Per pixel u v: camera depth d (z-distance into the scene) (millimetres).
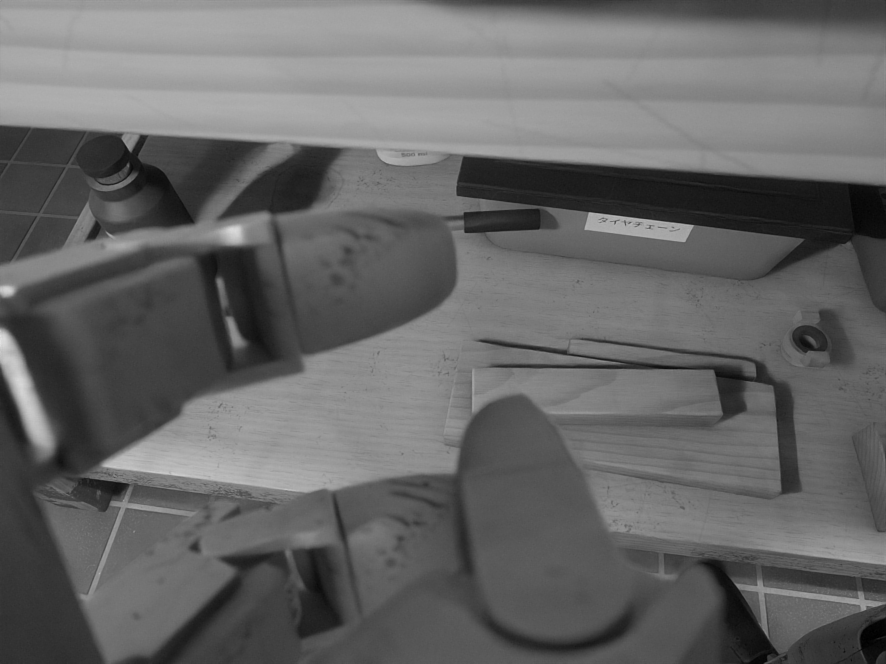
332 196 755
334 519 117
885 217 620
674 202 569
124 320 79
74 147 1154
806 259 682
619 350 616
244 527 119
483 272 691
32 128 1187
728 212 561
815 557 533
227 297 110
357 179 767
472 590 61
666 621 51
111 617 100
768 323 644
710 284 671
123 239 99
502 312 664
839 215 554
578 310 661
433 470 582
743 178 573
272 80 145
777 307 653
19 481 60
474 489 72
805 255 684
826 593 730
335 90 145
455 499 82
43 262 88
